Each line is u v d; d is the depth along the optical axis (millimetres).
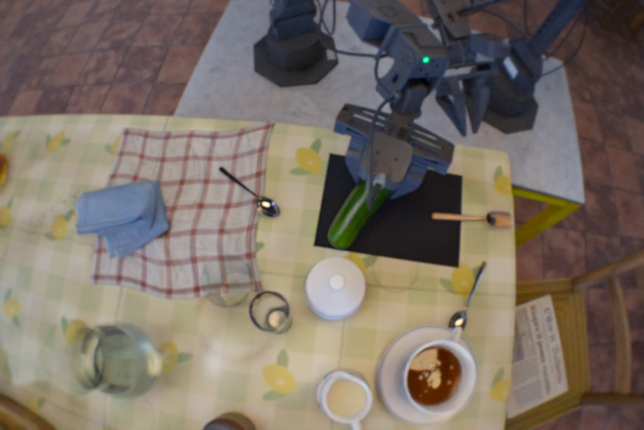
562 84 916
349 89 889
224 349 565
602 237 1415
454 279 600
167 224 625
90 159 680
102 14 1910
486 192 652
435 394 504
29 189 661
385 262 611
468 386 483
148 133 696
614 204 1469
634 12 1881
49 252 615
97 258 612
